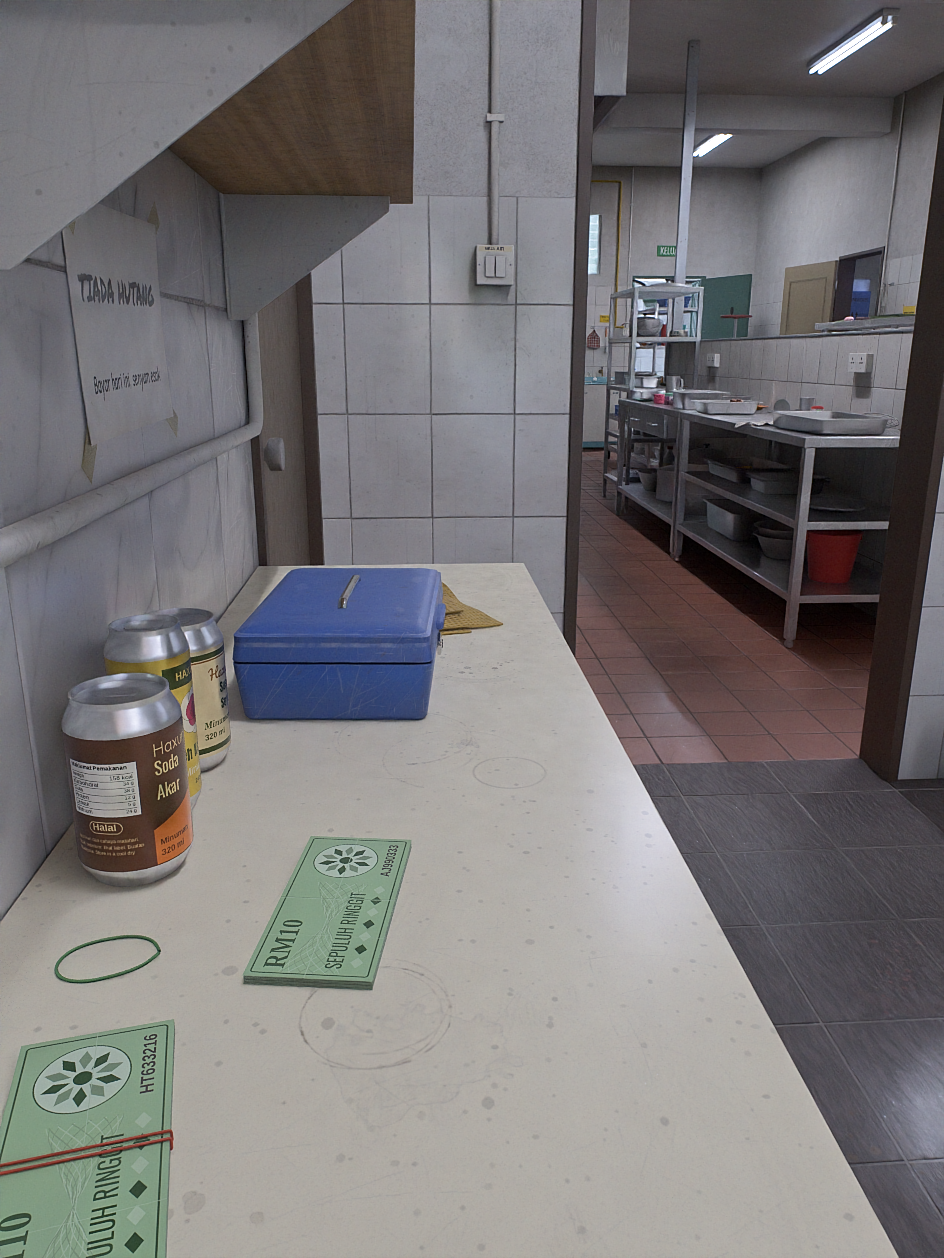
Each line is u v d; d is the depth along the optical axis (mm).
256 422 1308
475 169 2116
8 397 541
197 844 595
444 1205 343
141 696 534
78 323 654
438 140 2094
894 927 1954
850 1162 1385
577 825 620
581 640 3922
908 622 2489
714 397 5307
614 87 3167
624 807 644
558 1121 380
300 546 2078
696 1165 360
